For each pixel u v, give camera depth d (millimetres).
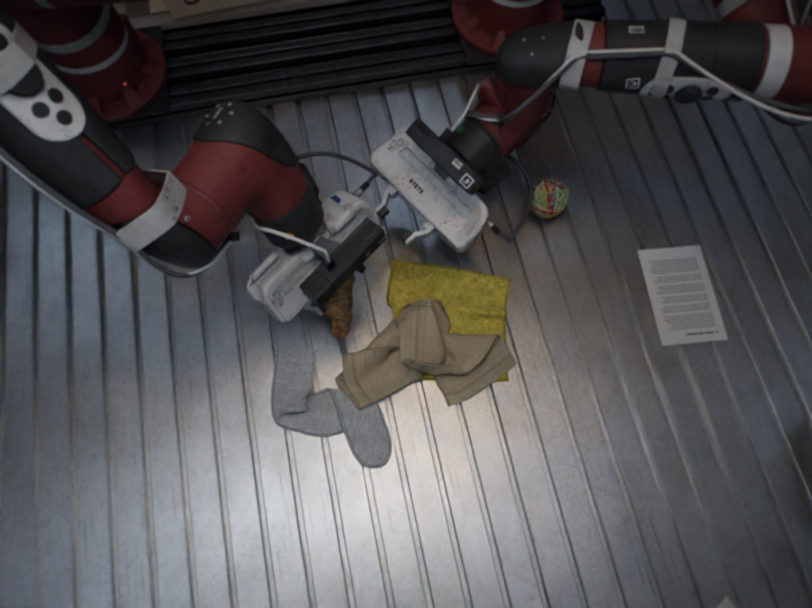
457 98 1136
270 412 925
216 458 903
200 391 935
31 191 1051
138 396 930
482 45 1110
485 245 1032
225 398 932
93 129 525
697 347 974
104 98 1036
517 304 994
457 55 1121
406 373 936
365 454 903
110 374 941
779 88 729
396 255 1021
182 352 956
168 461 897
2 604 827
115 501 876
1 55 457
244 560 852
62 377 938
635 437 922
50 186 534
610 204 1063
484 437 918
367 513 877
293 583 843
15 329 964
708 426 939
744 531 878
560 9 1143
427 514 878
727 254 1033
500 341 961
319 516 874
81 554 851
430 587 845
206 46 1126
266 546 870
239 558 853
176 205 588
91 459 896
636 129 1119
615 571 861
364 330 974
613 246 1034
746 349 979
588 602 842
